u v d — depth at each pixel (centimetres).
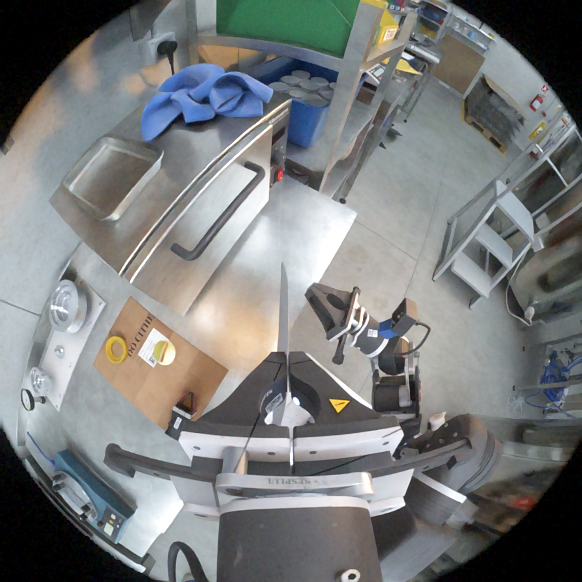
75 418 40.7
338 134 50.8
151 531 33.6
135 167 31.5
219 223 34.3
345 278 155.0
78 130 30.5
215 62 52.0
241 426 8.6
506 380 147.8
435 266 166.1
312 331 143.8
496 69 177.8
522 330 161.5
